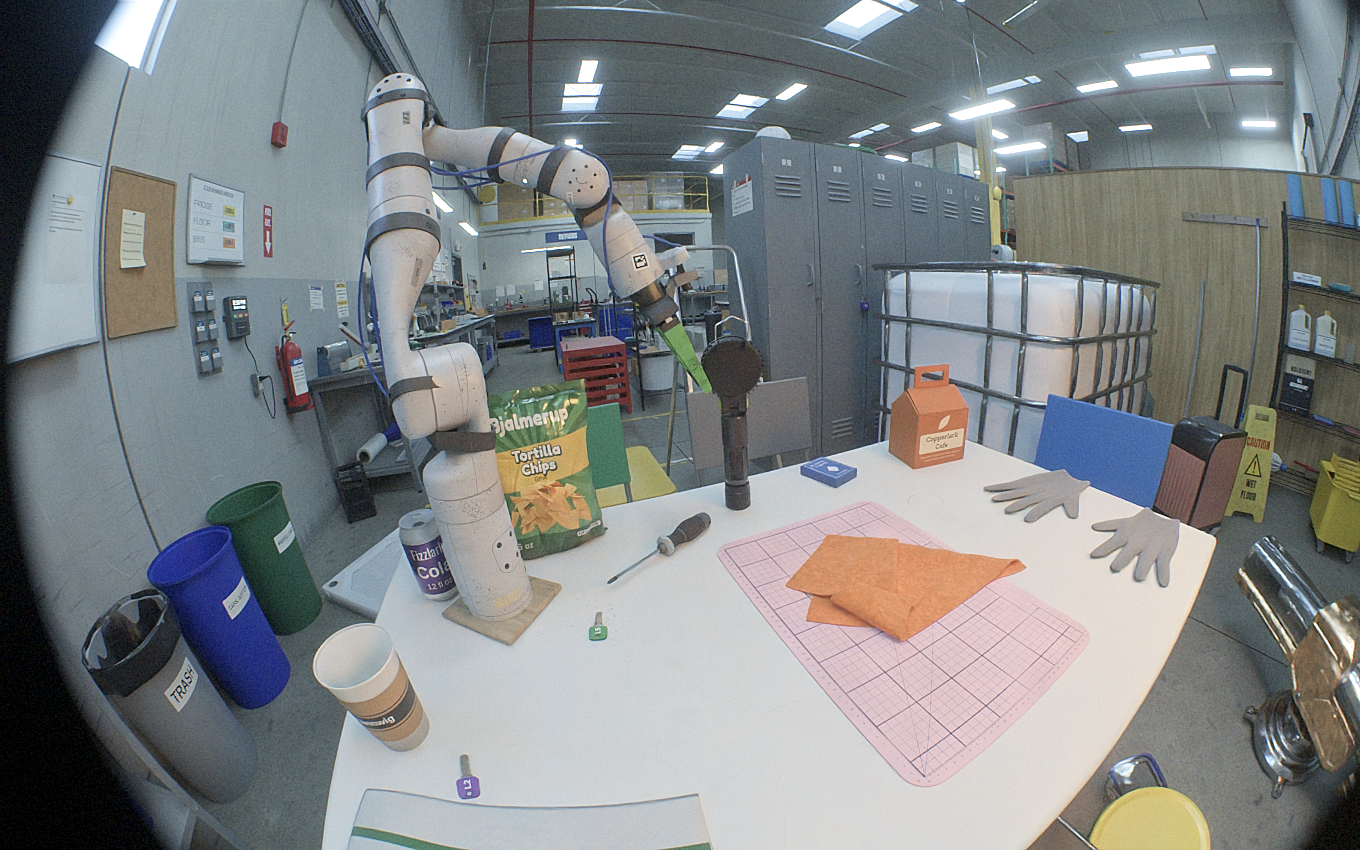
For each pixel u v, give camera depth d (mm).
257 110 1019
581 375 3711
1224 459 1125
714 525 695
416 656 372
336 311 2348
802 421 1444
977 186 2509
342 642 261
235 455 1112
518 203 10030
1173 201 1914
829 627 452
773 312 2072
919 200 2309
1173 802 288
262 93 1009
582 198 516
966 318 1452
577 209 556
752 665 407
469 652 397
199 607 512
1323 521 717
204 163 737
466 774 243
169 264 645
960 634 408
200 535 699
